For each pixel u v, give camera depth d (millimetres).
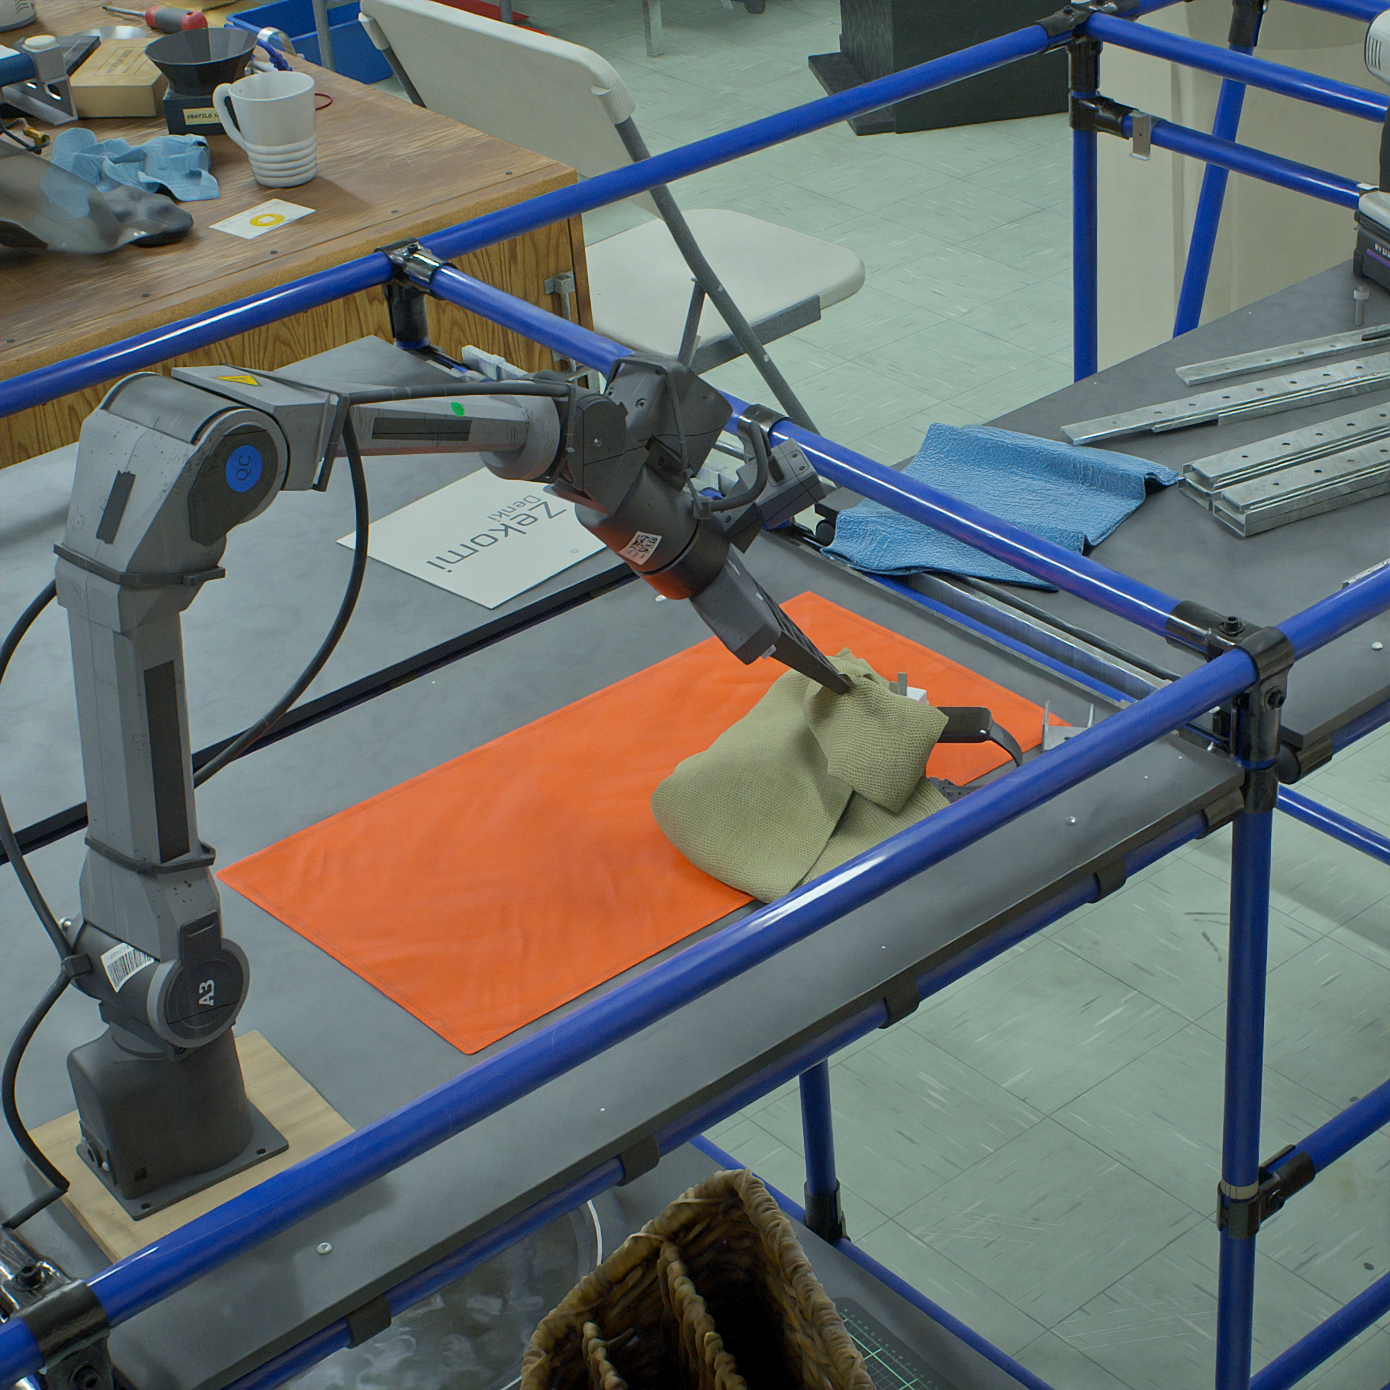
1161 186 3976
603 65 3271
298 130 3077
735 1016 1690
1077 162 3083
